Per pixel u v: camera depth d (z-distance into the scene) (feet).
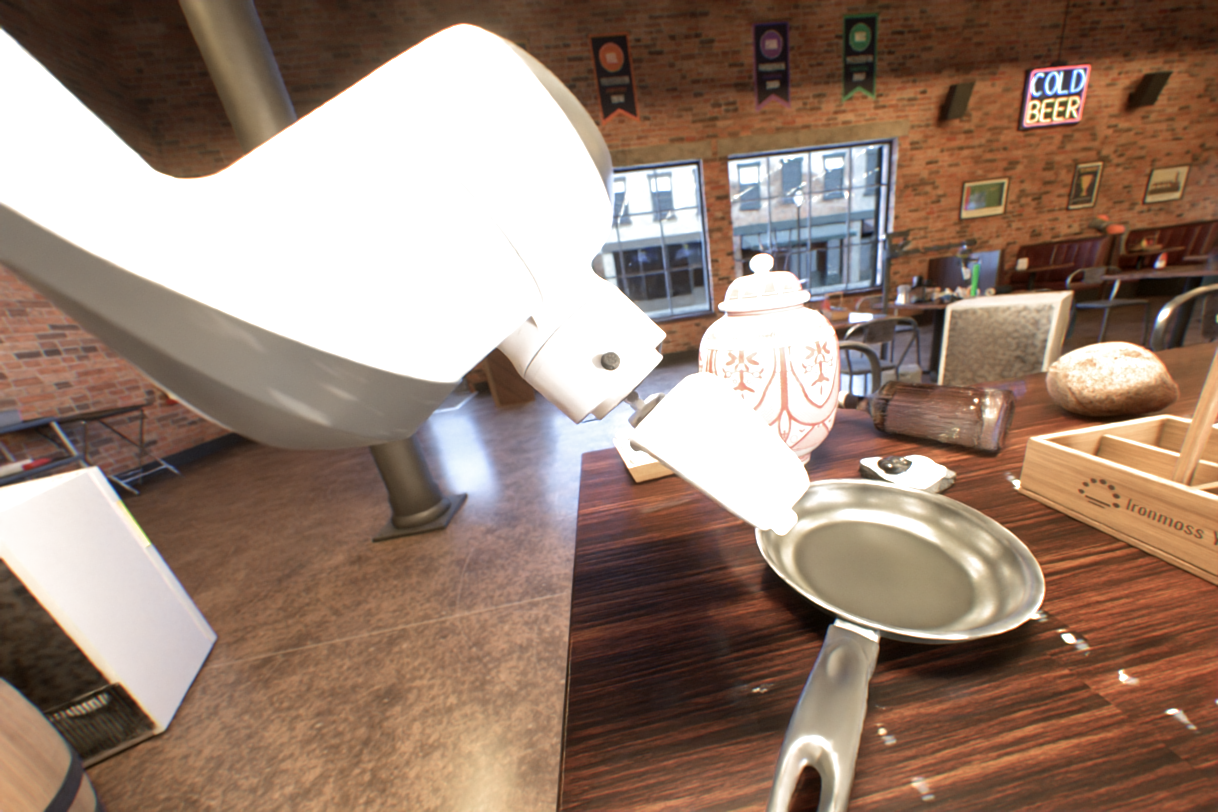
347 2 14.605
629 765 0.738
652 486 1.786
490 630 4.721
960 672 0.820
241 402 0.350
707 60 16.779
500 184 0.407
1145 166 21.110
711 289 20.100
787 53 17.059
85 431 10.418
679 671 0.906
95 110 13.315
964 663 0.836
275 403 0.358
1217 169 21.765
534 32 15.658
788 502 0.557
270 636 5.122
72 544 3.728
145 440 12.995
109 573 3.993
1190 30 19.205
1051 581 1.006
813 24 16.910
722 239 19.205
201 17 4.787
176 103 14.822
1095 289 18.656
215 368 0.330
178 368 0.326
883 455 1.774
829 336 1.533
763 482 0.550
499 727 3.600
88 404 11.746
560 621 4.709
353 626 5.094
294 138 0.367
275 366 0.350
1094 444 1.319
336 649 4.759
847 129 18.407
